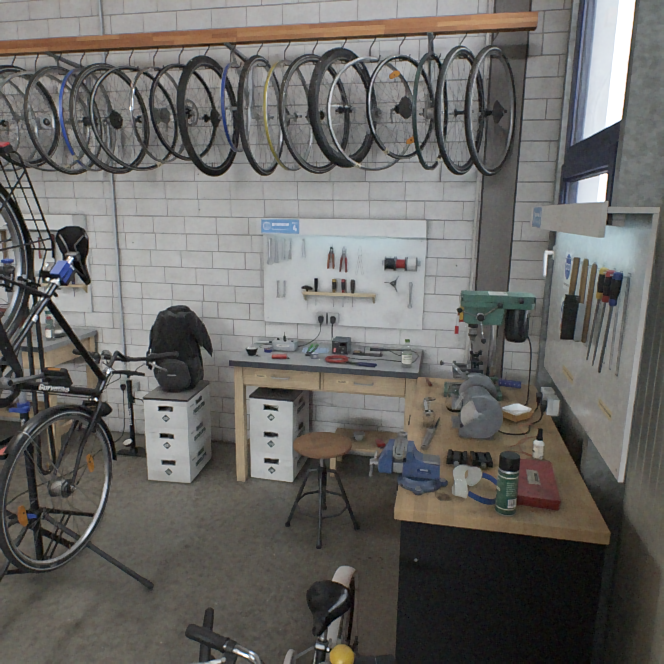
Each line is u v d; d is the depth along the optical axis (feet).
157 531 10.305
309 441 10.205
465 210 11.955
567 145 8.972
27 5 12.989
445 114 11.283
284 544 9.952
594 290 6.295
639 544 5.991
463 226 12.030
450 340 12.592
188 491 11.787
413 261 11.989
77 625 7.952
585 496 6.131
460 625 6.035
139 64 12.740
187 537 10.127
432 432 7.781
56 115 12.993
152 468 12.159
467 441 7.575
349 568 6.762
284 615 8.201
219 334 13.727
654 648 5.454
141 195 13.381
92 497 11.492
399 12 11.427
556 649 5.865
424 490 6.169
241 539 10.087
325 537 10.182
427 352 12.758
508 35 11.099
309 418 13.686
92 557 9.510
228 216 13.050
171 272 13.634
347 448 9.922
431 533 5.883
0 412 14.057
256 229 12.978
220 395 14.052
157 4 12.383
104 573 9.096
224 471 12.714
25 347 12.503
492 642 5.999
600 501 6.632
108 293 14.103
